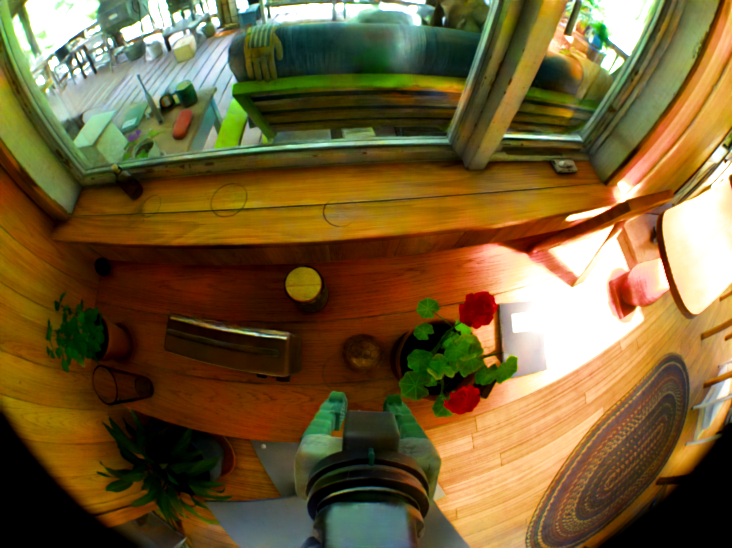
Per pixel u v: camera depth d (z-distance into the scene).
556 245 0.579
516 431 0.706
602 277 0.590
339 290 0.563
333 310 0.536
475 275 0.599
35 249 0.298
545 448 0.617
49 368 0.199
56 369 0.226
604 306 0.535
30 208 0.295
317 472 0.082
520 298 0.564
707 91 0.260
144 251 0.595
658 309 0.966
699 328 0.750
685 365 0.609
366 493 0.065
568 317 0.526
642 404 0.587
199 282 0.534
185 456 0.354
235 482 0.505
